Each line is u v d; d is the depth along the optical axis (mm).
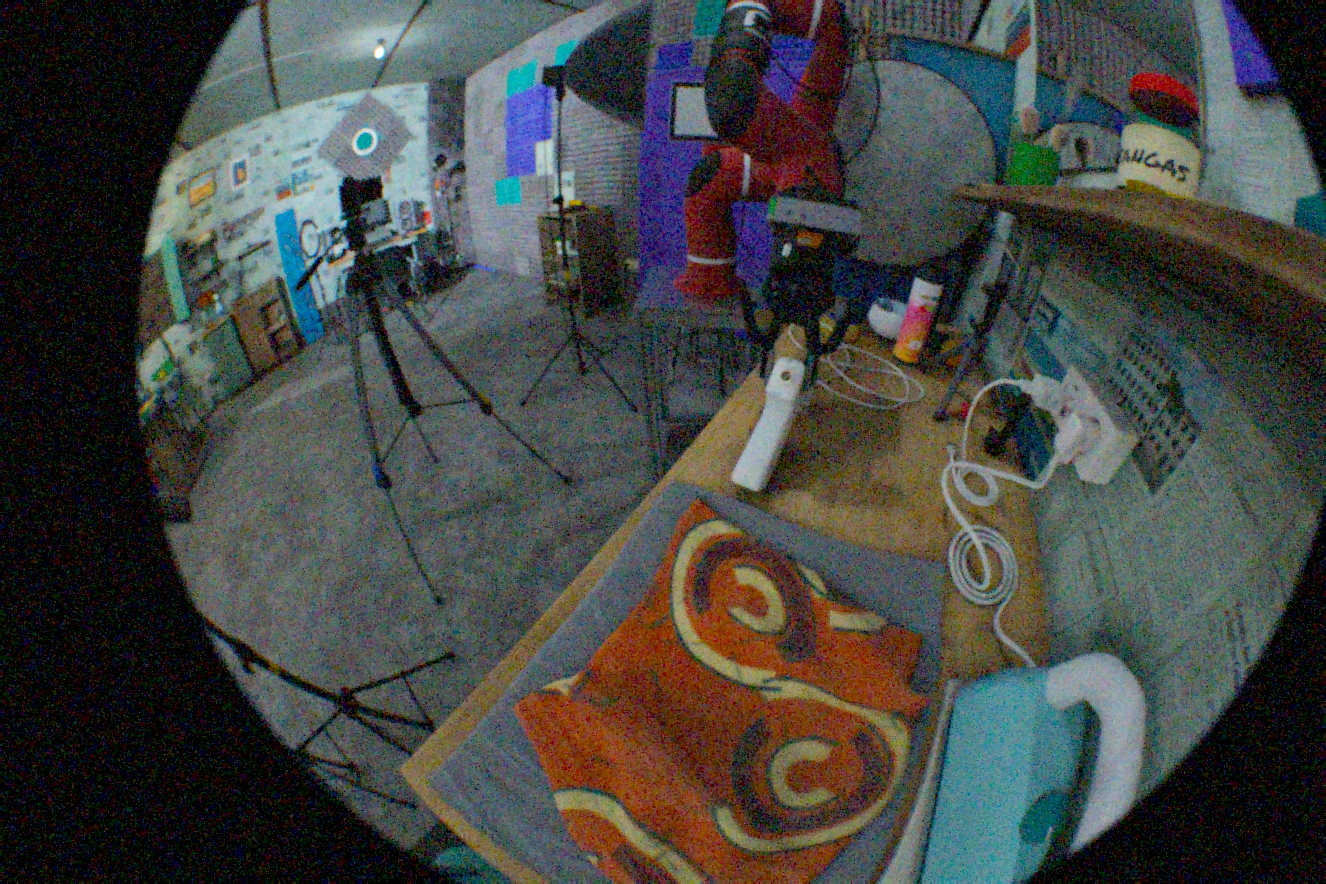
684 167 1913
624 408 1622
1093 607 128
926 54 594
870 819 57
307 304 1578
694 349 2176
